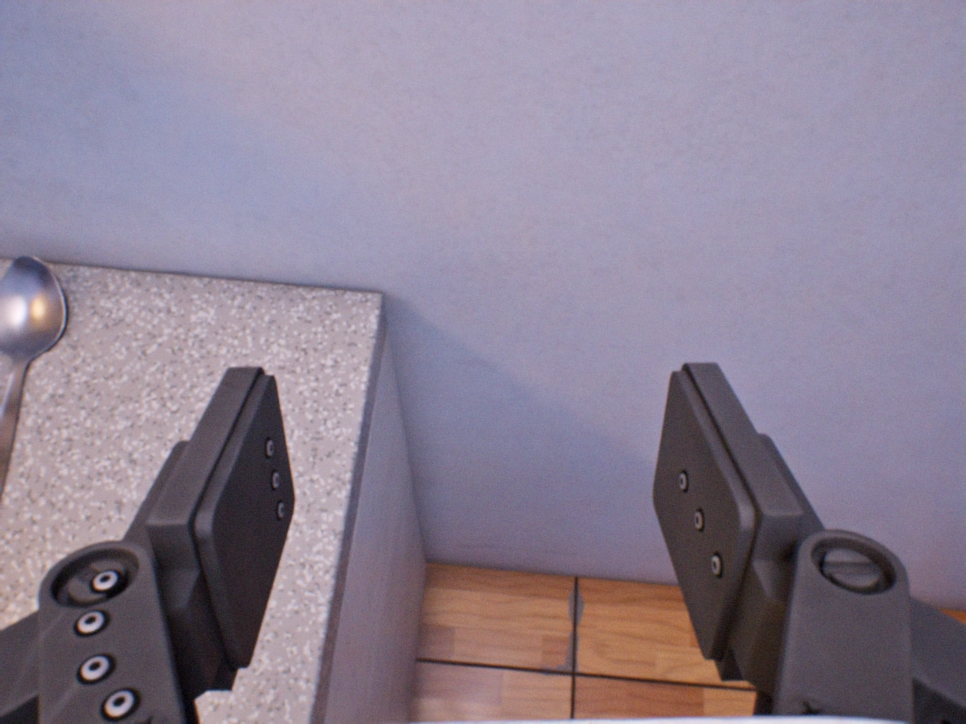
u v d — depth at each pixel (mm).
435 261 437
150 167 382
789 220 378
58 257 468
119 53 316
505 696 1151
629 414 615
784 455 669
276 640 377
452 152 354
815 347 491
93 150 373
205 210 411
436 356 549
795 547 98
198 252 449
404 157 360
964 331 458
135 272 468
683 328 483
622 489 796
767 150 336
